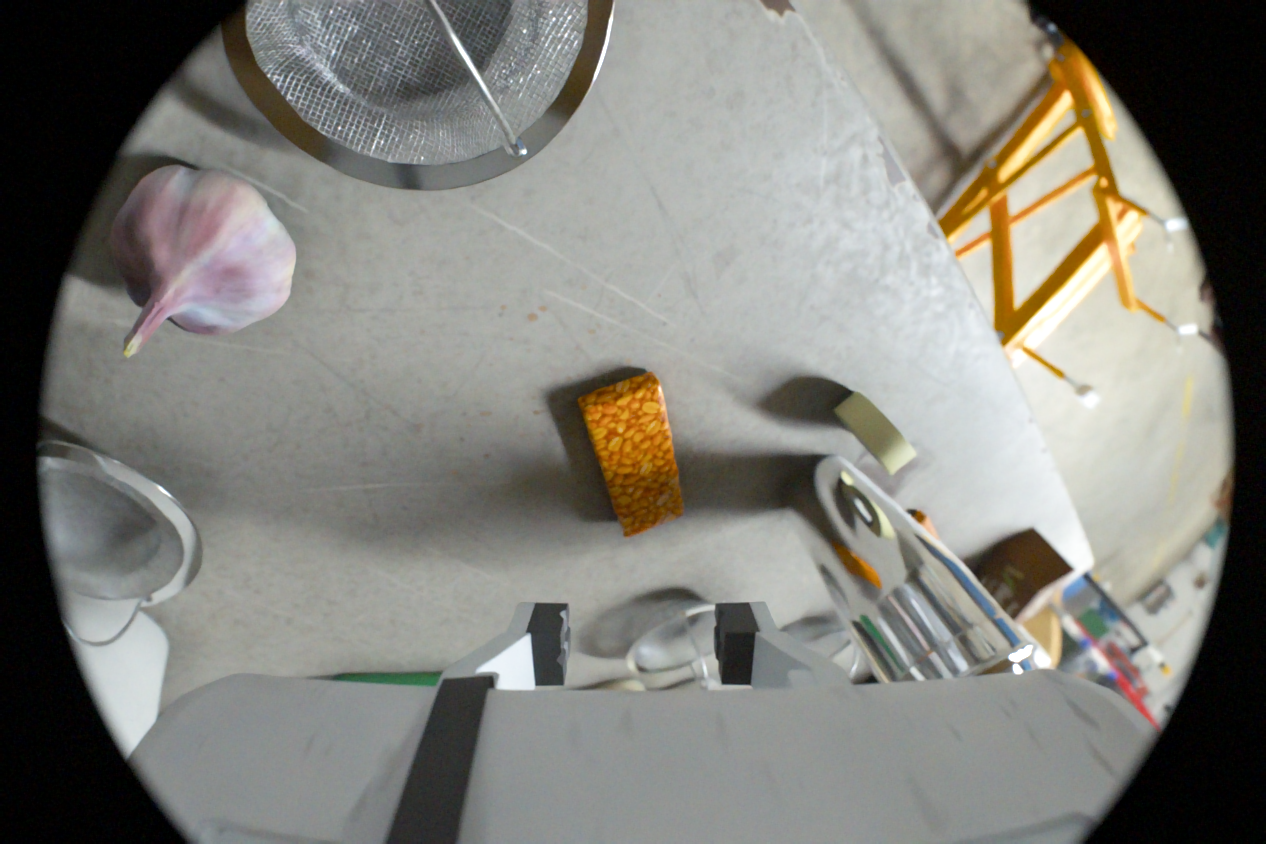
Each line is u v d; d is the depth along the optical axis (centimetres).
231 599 27.9
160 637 27.2
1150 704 1044.3
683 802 7.7
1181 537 799.9
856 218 24.8
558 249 21.2
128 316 16.8
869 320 29.8
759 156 21.2
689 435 31.3
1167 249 191.6
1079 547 86.3
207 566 25.7
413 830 6.5
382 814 7.4
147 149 13.6
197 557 22.3
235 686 9.8
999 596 68.3
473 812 7.5
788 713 9.5
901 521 32.1
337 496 25.7
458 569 32.6
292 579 28.5
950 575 28.5
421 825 6.6
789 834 7.1
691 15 16.8
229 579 26.8
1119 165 149.2
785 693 10.1
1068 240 166.0
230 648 30.6
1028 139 121.9
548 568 35.7
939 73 111.8
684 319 25.6
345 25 13.8
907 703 9.6
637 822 7.4
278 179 16.0
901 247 26.9
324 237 17.8
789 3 17.3
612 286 23.1
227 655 30.9
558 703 9.9
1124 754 7.4
